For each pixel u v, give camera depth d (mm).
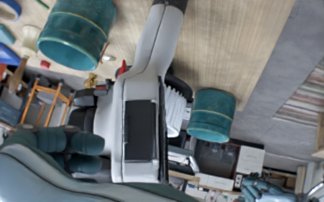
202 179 4112
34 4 491
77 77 3466
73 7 384
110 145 293
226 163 4724
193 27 448
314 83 1950
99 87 324
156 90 292
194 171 1839
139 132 272
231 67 543
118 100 290
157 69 331
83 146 135
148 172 263
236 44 459
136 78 302
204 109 648
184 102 591
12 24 603
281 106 2584
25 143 107
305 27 1405
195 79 648
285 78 2042
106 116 302
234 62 520
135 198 60
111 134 285
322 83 1905
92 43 397
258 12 363
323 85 1927
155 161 262
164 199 61
